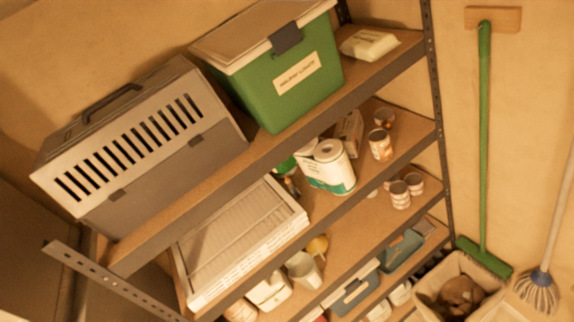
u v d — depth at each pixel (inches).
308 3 32.41
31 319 28.06
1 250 30.12
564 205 35.83
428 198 55.99
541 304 50.65
